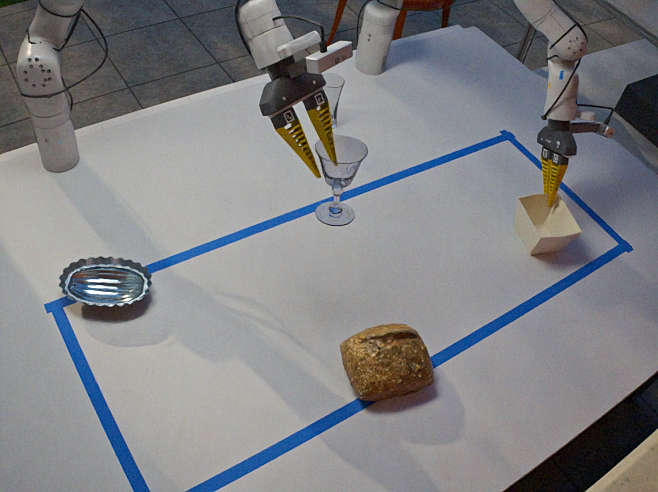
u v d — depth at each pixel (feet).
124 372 3.892
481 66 6.536
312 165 3.672
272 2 3.398
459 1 12.190
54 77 4.227
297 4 11.341
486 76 6.428
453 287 4.634
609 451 6.472
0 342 3.897
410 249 4.815
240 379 3.967
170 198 4.850
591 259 4.981
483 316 4.500
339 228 4.862
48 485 3.377
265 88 3.512
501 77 6.455
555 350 4.385
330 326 4.297
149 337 4.072
